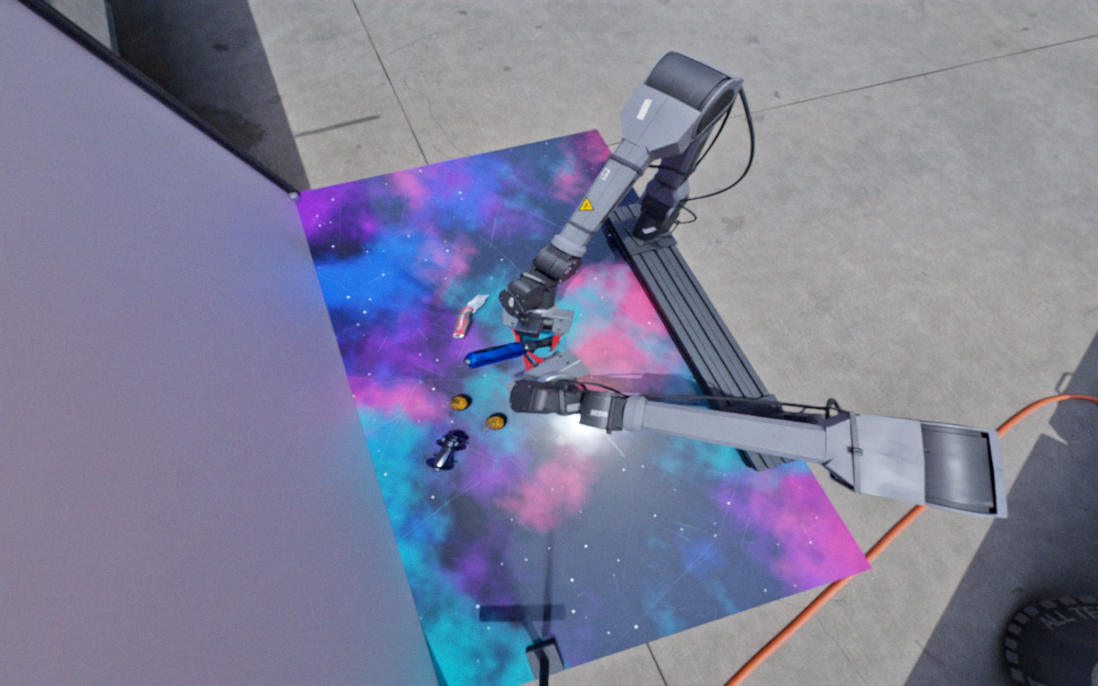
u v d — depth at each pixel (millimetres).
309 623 379
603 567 571
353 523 507
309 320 624
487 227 751
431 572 569
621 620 550
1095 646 967
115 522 269
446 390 652
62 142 356
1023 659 1043
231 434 390
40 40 381
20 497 231
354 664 408
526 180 786
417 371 663
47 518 238
